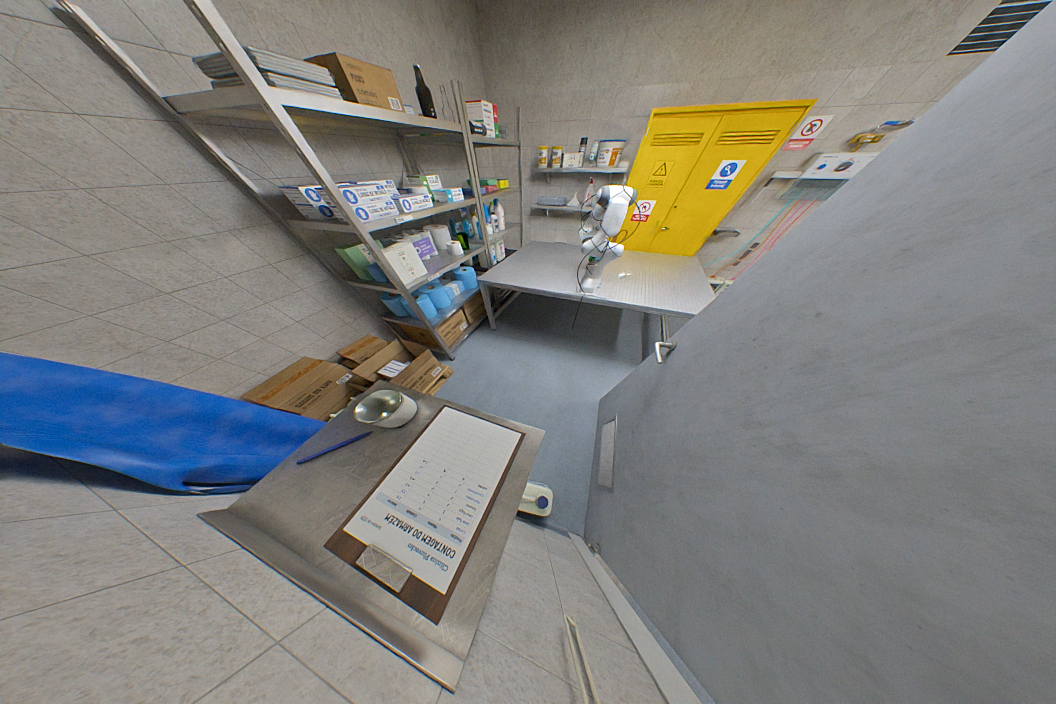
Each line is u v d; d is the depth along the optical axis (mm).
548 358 1905
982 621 159
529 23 1447
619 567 638
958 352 205
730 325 513
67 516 256
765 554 301
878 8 1099
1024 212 195
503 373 1774
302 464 410
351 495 372
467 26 1451
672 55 1387
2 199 517
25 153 522
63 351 637
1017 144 210
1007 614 152
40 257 572
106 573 214
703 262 2416
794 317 369
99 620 179
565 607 427
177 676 164
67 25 517
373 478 392
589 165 1925
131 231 668
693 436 514
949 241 232
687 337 682
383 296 1440
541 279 1601
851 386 271
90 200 602
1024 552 154
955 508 182
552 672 278
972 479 179
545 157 1898
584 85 1601
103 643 168
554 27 1431
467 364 1855
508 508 357
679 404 609
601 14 1341
